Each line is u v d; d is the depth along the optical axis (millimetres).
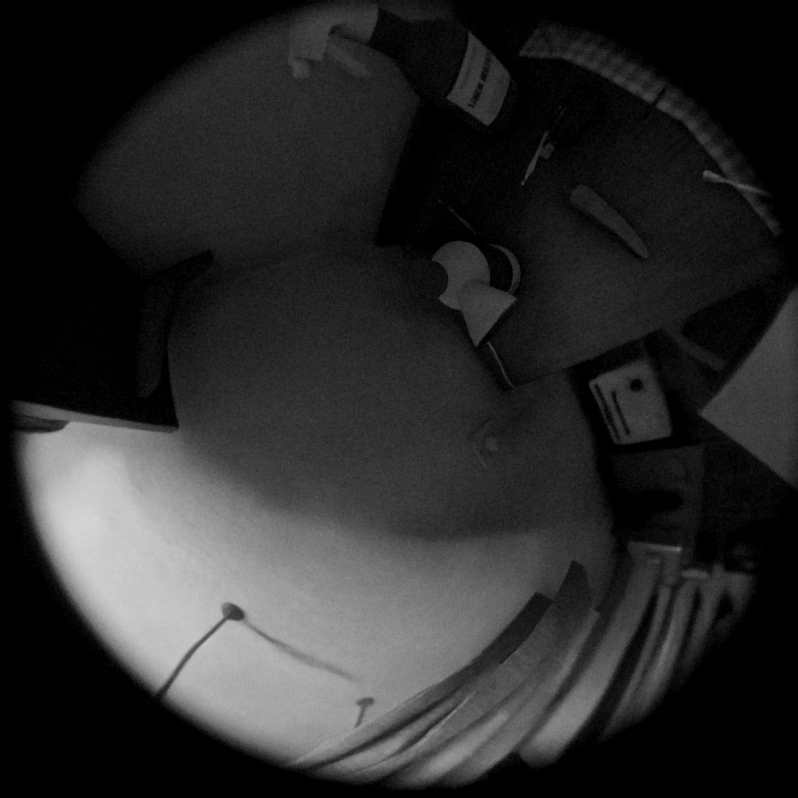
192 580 95
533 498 383
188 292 199
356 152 174
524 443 417
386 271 415
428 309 423
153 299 118
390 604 206
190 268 153
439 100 74
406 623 196
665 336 331
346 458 274
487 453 358
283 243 276
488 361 406
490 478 354
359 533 241
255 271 287
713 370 244
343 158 176
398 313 388
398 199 294
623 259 121
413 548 260
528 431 433
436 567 259
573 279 189
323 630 147
